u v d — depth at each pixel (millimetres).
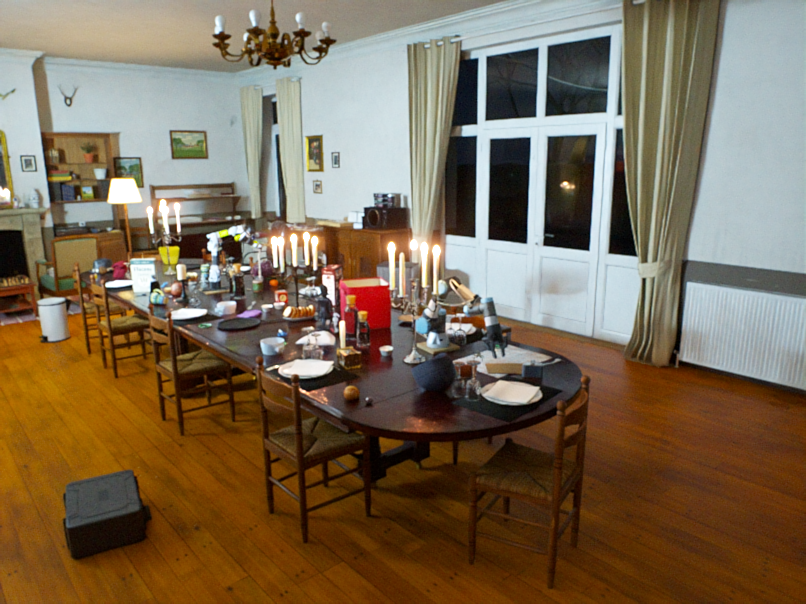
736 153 4667
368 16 6430
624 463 3567
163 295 4426
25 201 8257
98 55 8346
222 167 10581
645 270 5168
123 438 3942
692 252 5065
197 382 4676
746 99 4544
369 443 2958
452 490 3295
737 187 4705
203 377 4703
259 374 2886
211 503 3177
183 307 4364
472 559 2666
